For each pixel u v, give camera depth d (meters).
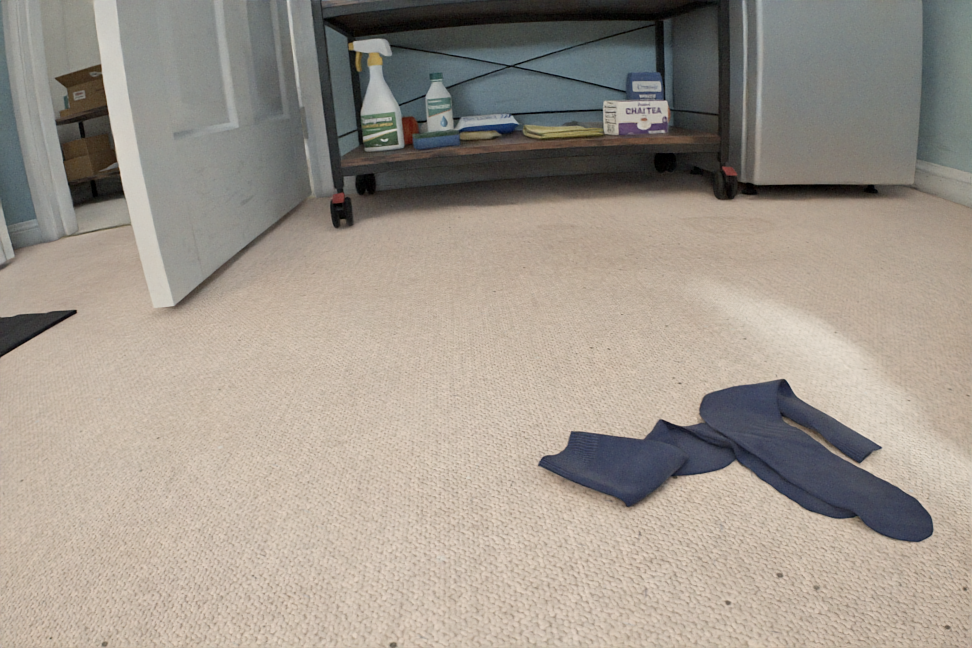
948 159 1.161
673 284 0.707
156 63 0.690
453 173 1.575
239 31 1.013
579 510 0.347
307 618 0.279
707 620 0.258
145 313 0.769
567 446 0.407
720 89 1.109
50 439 0.454
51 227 1.536
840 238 0.869
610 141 1.141
